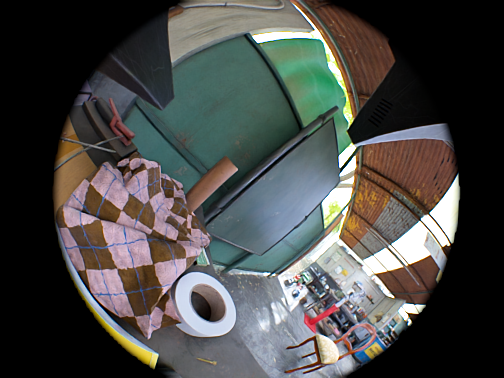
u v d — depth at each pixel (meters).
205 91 0.412
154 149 0.438
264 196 0.722
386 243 1.544
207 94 0.425
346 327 1.360
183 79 0.324
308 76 0.572
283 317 1.111
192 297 0.130
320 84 0.649
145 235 0.089
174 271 0.094
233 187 0.592
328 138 0.717
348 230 3.239
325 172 0.894
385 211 1.388
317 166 0.807
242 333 0.551
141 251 0.075
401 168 0.726
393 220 1.204
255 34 0.269
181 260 0.115
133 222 0.089
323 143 0.719
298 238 1.690
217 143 0.586
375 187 1.453
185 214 0.250
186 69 0.296
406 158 0.579
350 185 2.671
